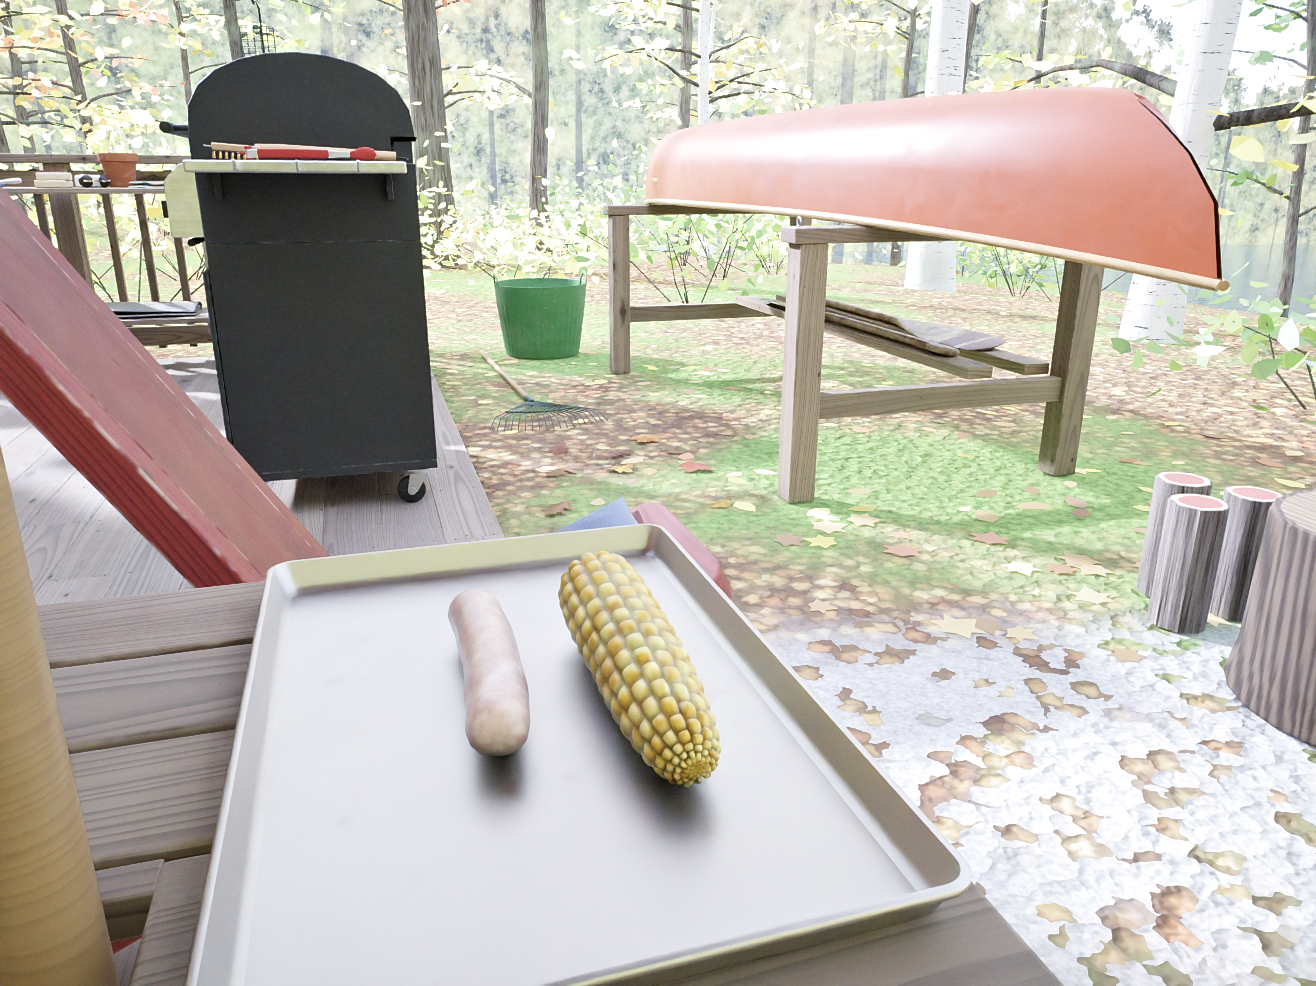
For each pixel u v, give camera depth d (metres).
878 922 0.337
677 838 0.388
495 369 4.393
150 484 0.789
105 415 0.790
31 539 2.348
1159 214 1.871
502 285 4.854
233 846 0.365
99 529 2.417
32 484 2.763
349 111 2.269
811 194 2.651
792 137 2.768
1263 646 1.601
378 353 2.458
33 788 0.297
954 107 2.257
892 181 2.369
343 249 2.359
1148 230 1.889
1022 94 2.135
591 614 0.491
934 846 0.361
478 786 0.420
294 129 2.245
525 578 0.638
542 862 0.374
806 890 0.360
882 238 2.482
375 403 2.494
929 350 2.993
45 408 0.748
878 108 2.517
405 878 0.365
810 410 2.574
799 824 0.397
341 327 2.412
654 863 0.374
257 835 0.387
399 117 2.305
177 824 0.397
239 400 2.390
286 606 0.592
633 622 0.469
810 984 0.320
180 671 0.519
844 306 3.916
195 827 0.395
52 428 0.754
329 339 2.412
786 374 2.578
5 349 0.728
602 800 0.411
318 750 0.446
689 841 0.386
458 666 0.523
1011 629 1.916
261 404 2.409
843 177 2.524
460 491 2.721
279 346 2.381
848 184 2.508
